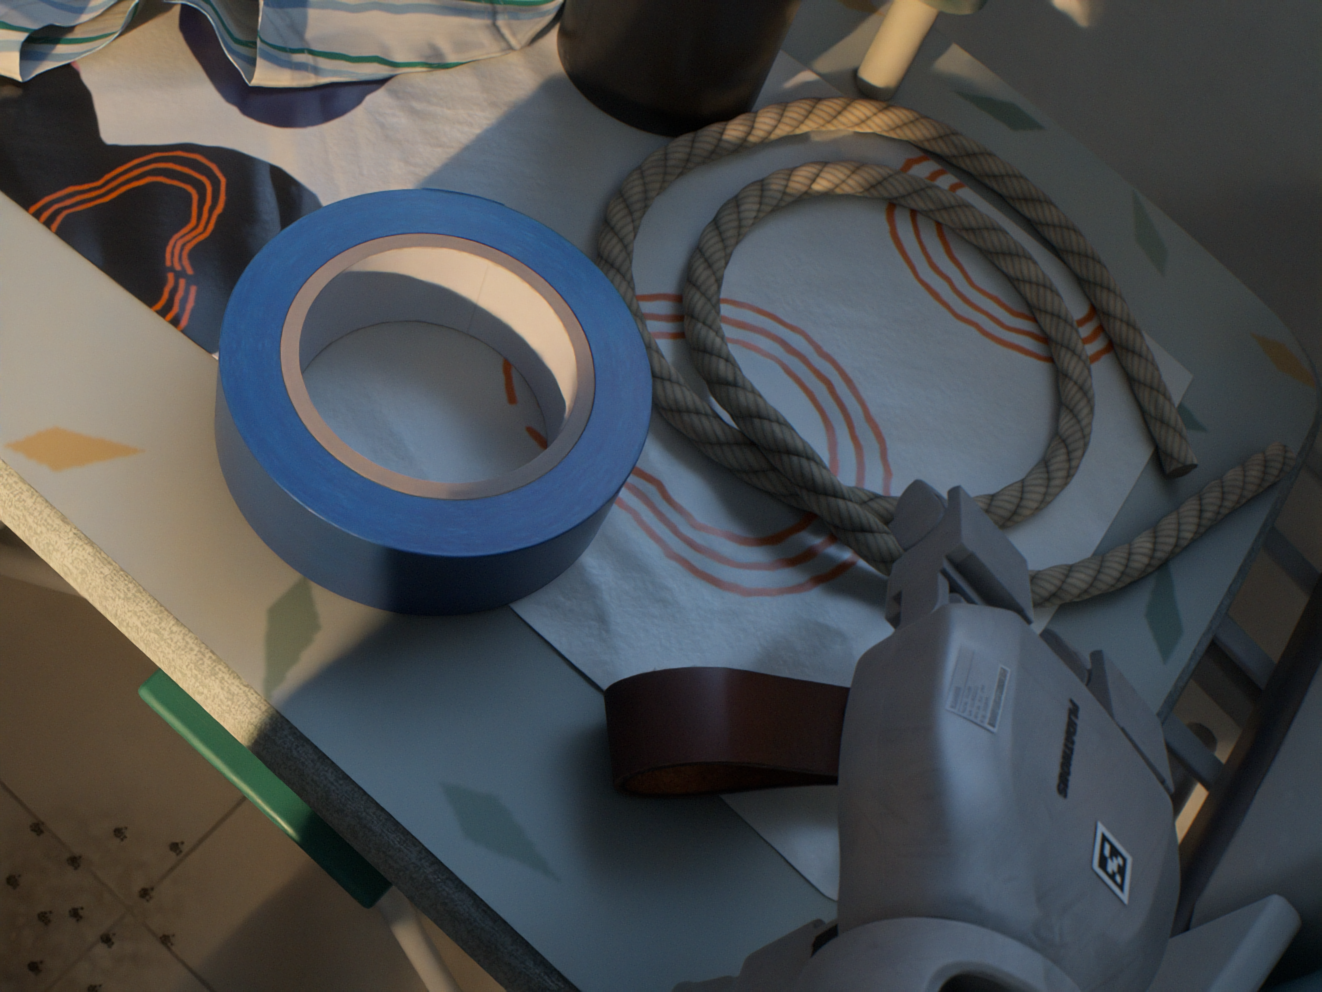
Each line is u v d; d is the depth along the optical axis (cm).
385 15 47.8
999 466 42.5
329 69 47.1
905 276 44.9
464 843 38.5
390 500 37.6
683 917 37.8
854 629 40.6
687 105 45.1
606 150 46.4
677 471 42.2
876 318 44.3
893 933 24.1
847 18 49.2
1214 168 52.8
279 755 40.1
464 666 40.2
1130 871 26.1
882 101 46.3
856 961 24.2
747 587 41.0
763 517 41.7
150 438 42.5
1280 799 34.5
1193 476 42.7
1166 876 27.0
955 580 30.1
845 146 46.8
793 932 30.7
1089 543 41.7
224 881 128.4
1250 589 66.3
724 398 41.3
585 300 39.9
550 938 37.6
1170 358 44.2
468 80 47.3
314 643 40.4
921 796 25.7
